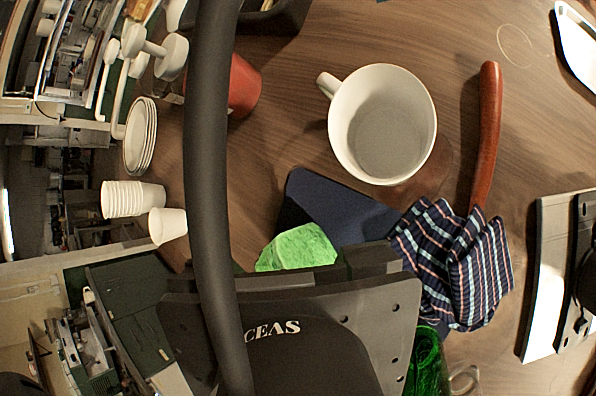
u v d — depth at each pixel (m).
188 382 0.071
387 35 0.226
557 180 0.154
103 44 0.758
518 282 0.180
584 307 0.103
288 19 0.234
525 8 0.143
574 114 0.132
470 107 0.197
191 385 0.071
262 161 0.298
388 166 0.230
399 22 0.219
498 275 0.177
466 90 0.197
